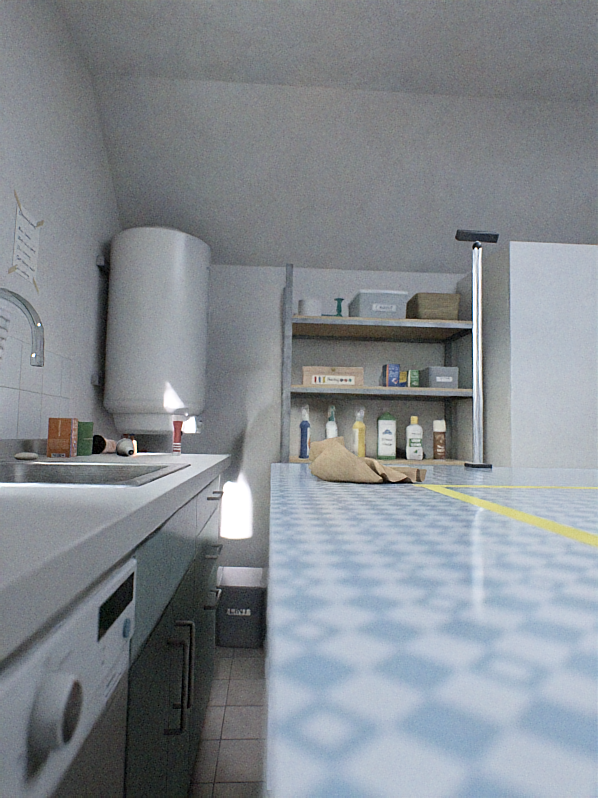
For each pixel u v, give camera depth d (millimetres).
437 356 2724
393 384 2367
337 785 120
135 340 2076
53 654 400
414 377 2392
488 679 174
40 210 1628
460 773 125
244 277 2688
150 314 2082
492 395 2285
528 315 2141
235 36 1830
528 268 2155
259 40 1846
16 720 342
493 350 2286
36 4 1568
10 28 1417
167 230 2120
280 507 577
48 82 1664
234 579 2354
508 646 202
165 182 2360
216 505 1795
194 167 2314
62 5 1711
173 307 2114
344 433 2666
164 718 906
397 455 2531
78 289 1967
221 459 1540
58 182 1760
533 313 2143
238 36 1829
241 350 2662
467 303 2598
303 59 1935
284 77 2035
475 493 764
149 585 761
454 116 2182
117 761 610
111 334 2140
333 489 781
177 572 1008
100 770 545
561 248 2170
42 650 383
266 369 2663
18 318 1501
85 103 1995
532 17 1722
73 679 389
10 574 274
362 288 2723
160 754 877
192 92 2092
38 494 617
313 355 2683
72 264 1902
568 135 2250
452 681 172
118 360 2096
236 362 2656
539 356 2132
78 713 398
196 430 2227
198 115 2156
